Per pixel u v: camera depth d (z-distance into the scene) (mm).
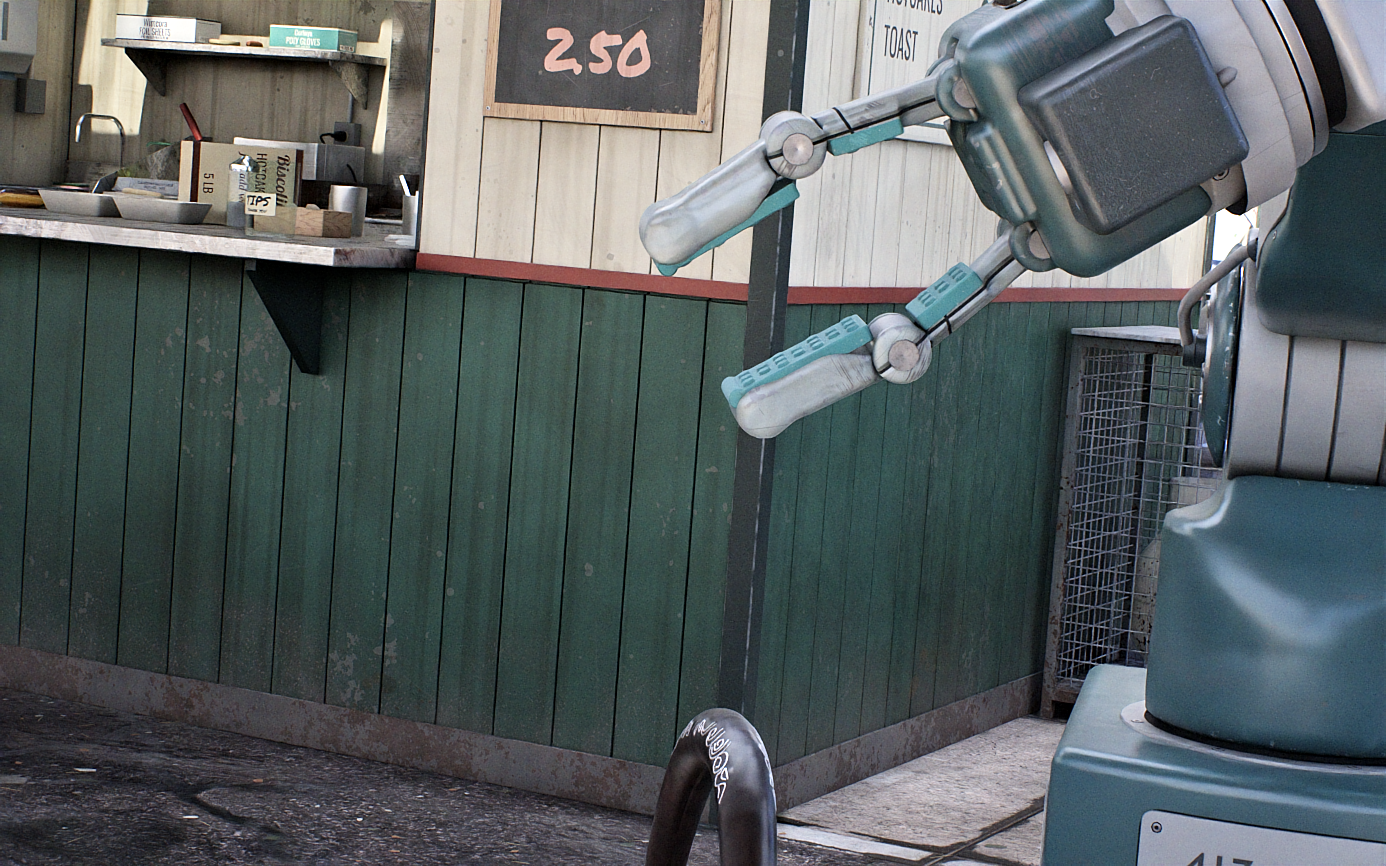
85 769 4697
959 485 5403
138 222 5185
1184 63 542
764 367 590
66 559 5264
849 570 4956
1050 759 5435
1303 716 1199
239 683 5087
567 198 4716
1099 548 6233
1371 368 1197
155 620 5171
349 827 4440
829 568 4874
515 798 4736
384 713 4940
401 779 4815
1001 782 5181
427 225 4850
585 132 4694
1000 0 582
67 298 5234
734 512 4585
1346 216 1080
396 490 4906
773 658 4701
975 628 5569
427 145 4843
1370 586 1200
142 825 4350
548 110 4707
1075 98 542
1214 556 1219
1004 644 5735
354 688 4968
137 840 4254
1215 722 1218
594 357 4705
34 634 5309
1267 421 1213
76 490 5249
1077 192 547
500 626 4823
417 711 4907
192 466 5114
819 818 4766
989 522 5576
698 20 4565
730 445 4592
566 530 4750
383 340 4904
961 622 5499
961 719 5534
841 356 582
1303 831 1152
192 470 5115
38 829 4274
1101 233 550
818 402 585
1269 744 1205
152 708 5175
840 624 4946
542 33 4705
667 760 4675
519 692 4806
